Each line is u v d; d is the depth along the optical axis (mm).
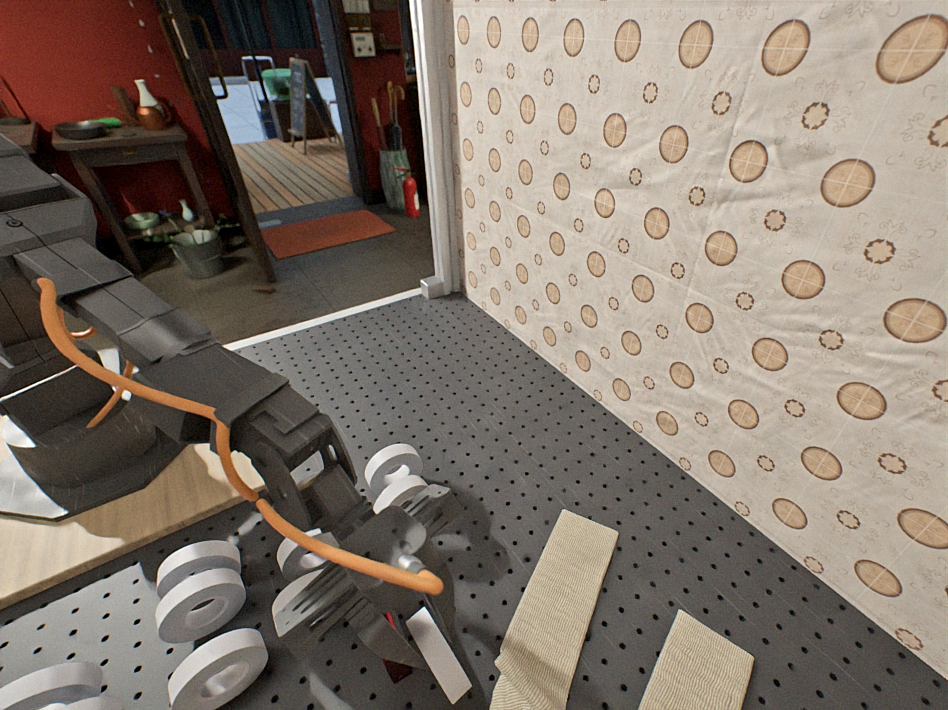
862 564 487
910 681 459
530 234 771
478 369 839
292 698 443
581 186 636
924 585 446
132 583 533
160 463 636
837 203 396
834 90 373
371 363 854
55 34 2552
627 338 661
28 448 567
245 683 445
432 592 228
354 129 3590
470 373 830
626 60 515
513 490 628
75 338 539
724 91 441
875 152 365
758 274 471
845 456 462
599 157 593
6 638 493
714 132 461
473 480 642
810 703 442
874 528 464
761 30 401
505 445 693
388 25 3374
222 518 596
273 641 482
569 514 594
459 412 750
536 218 743
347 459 373
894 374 404
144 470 627
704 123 466
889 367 405
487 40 698
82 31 2594
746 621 496
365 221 3629
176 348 336
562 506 608
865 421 435
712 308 529
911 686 456
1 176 375
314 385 804
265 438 324
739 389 535
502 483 638
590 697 442
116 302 353
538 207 730
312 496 343
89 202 396
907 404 404
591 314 710
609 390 736
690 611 503
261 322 2471
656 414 664
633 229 586
